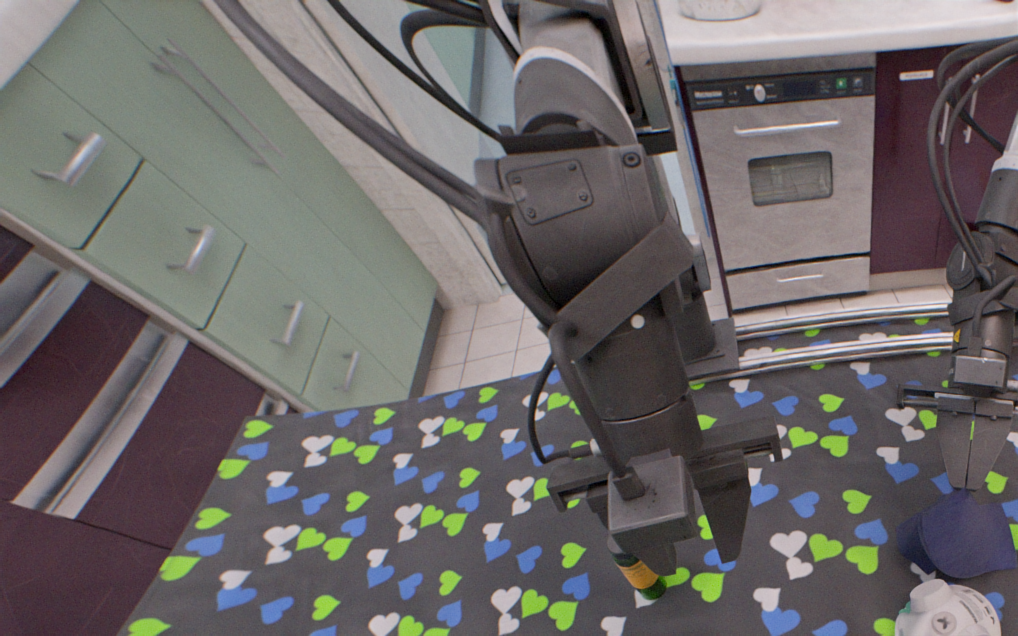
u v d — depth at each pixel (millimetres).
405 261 1899
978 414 475
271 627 555
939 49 1402
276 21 1520
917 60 1411
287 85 1609
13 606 893
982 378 406
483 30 3426
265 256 1384
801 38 1303
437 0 243
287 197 1507
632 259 206
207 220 1291
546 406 704
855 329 768
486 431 686
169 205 1235
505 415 699
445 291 2112
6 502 919
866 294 2161
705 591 580
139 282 1131
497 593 577
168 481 1083
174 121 1319
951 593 527
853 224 1820
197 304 1204
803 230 1801
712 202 1629
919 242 1947
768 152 1529
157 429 1095
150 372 1129
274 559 594
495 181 185
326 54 1585
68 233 1074
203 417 1168
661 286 218
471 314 2163
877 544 607
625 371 246
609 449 223
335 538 609
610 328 222
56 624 919
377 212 1826
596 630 560
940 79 473
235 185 1384
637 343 239
